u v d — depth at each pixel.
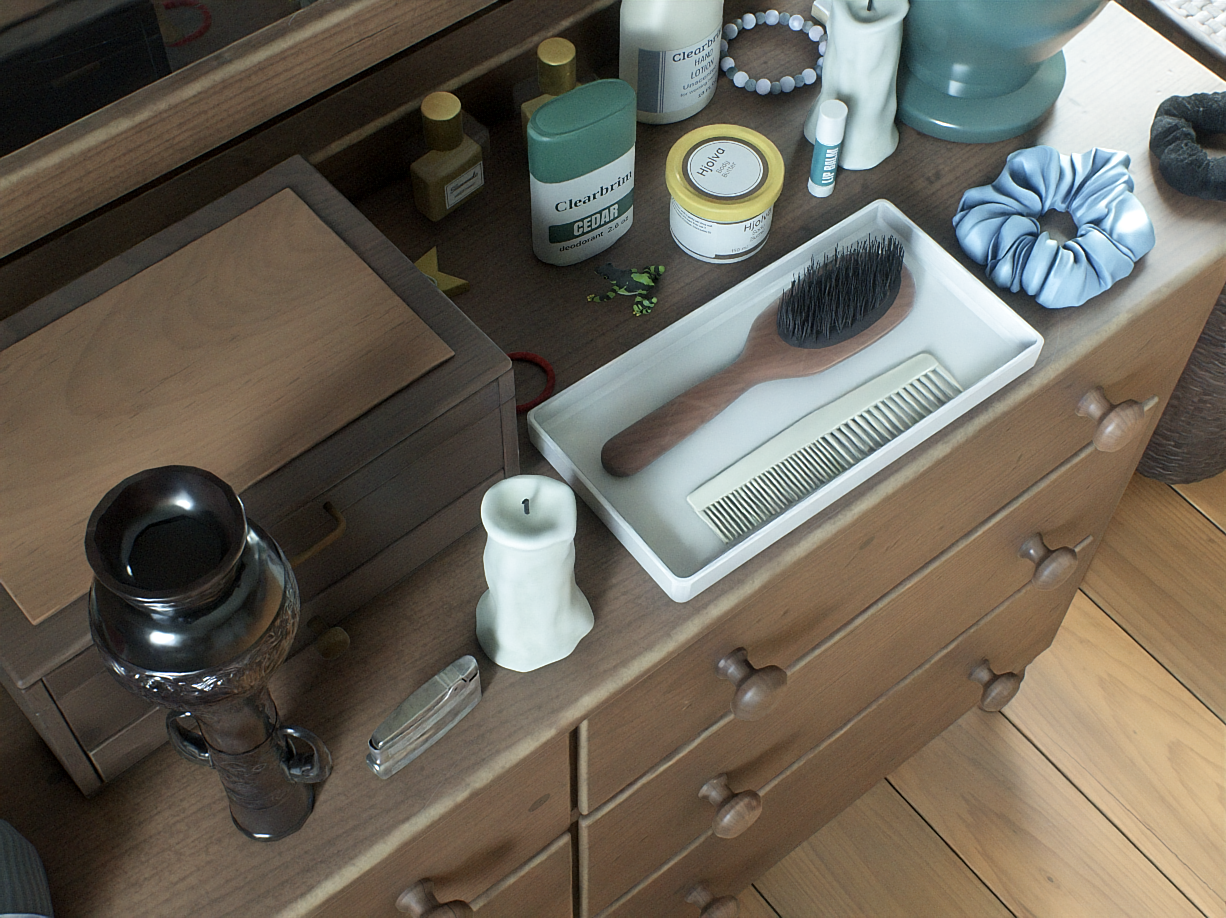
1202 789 1.724
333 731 0.874
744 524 0.940
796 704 1.201
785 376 0.986
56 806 0.850
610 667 0.896
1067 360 1.012
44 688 0.753
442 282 1.023
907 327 1.016
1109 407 1.140
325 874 0.833
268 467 0.797
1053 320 1.026
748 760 1.219
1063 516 1.322
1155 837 1.696
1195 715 1.769
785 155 1.095
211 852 0.838
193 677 0.656
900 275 1.021
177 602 0.628
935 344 1.009
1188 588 1.850
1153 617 1.830
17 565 0.767
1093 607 1.836
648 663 0.901
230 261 0.864
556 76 1.025
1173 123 1.082
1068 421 1.160
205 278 0.858
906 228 1.041
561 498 0.820
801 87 1.129
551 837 1.053
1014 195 1.055
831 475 0.956
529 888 1.094
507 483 0.825
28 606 0.756
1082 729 1.758
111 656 0.661
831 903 1.654
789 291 0.987
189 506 0.662
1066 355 1.012
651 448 0.951
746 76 1.121
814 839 1.689
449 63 1.058
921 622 1.266
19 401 0.815
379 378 0.826
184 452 0.801
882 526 1.057
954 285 1.030
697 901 1.363
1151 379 1.220
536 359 0.999
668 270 1.042
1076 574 1.483
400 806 0.852
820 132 1.033
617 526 0.924
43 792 0.854
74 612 0.758
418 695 0.838
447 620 0.909
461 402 0.832
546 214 0.996
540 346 1.009
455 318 0.850
